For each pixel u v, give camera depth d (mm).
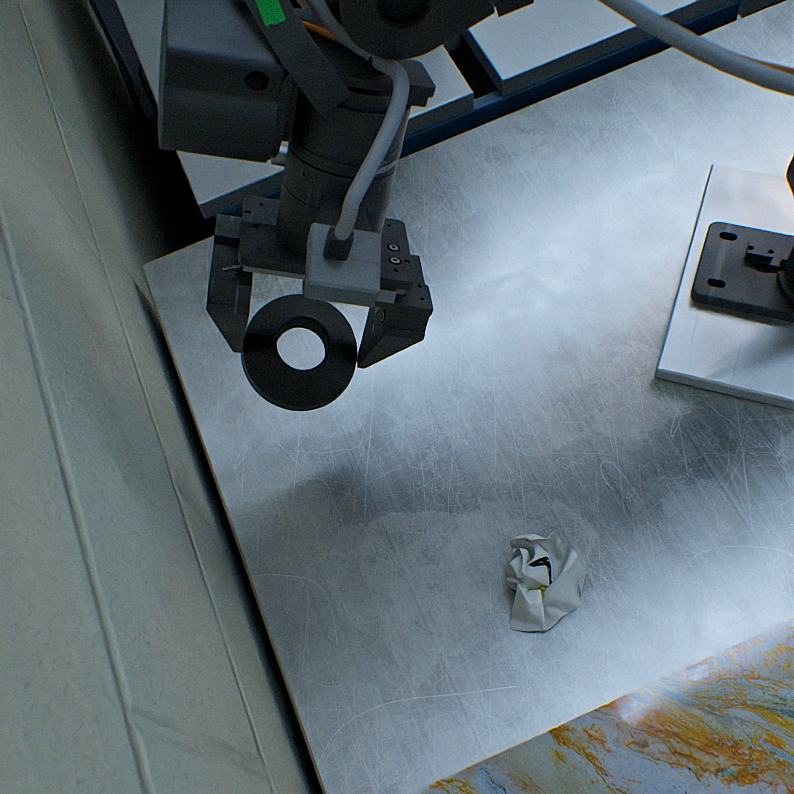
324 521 677
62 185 666
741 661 596
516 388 705
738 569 623
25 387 379
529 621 621
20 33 775
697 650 603
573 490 663
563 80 878
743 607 612
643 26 329
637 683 599
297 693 625
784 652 595
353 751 604
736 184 744
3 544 289
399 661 625
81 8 1581
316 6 428
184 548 554
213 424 726
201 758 404
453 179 803
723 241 710
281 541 675
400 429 702
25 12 860
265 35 418
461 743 597
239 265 521
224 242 535
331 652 634
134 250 913
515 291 744
